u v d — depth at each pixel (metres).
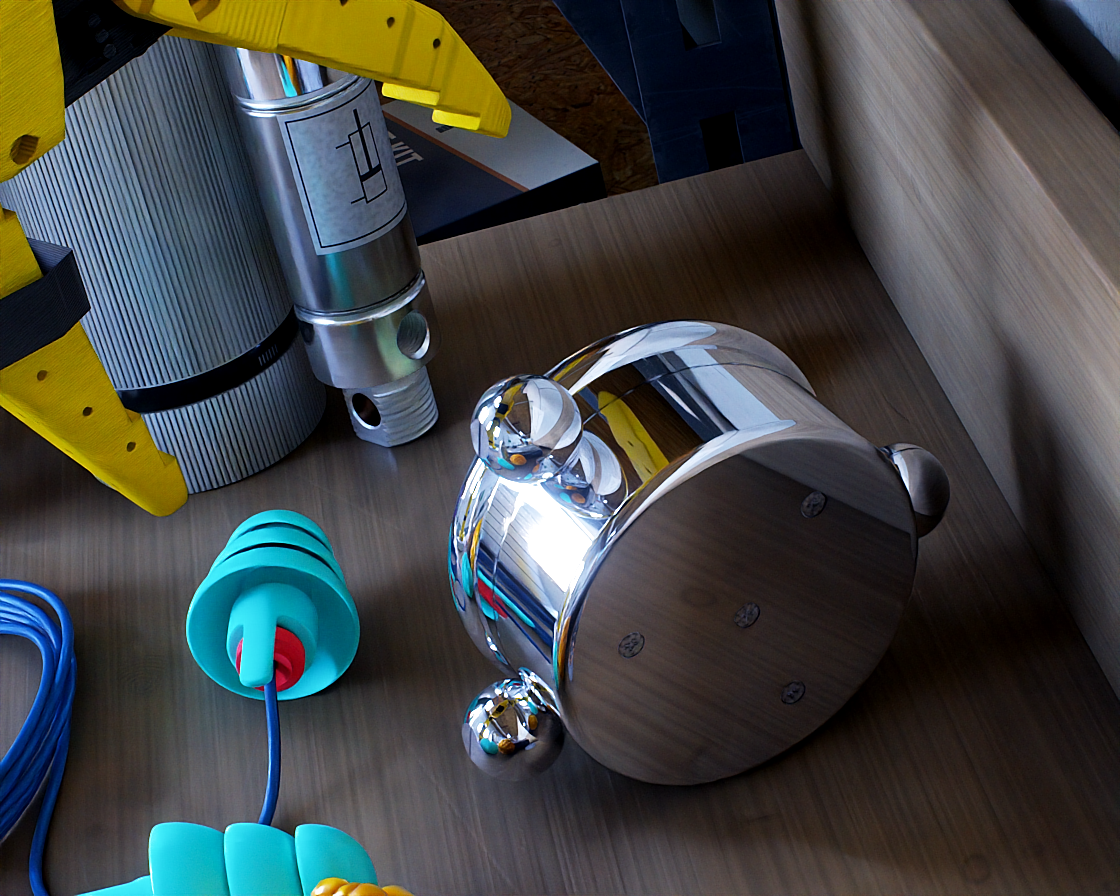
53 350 0.358
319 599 0.470
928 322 0.503
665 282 0.568
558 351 0.552
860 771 0.420
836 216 0.578
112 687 0.481
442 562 0.494
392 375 0.518
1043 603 0.447
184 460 0.529
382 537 0.506
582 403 0.404
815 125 0.578
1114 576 0.399
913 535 0.415
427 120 0.796
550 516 0.395
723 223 0.586
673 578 0.395
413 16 0.387
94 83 0.344
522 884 0.413
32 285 0.348
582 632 0.391
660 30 0.633
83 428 0.365
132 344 0.514
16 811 0.449
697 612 0.400
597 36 0.634
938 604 0.453
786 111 0.650
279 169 0.494
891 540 0.413
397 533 0.506
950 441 0.494
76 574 0.517
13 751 0.451
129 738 0.467
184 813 0.445
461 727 0.451
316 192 0.495
